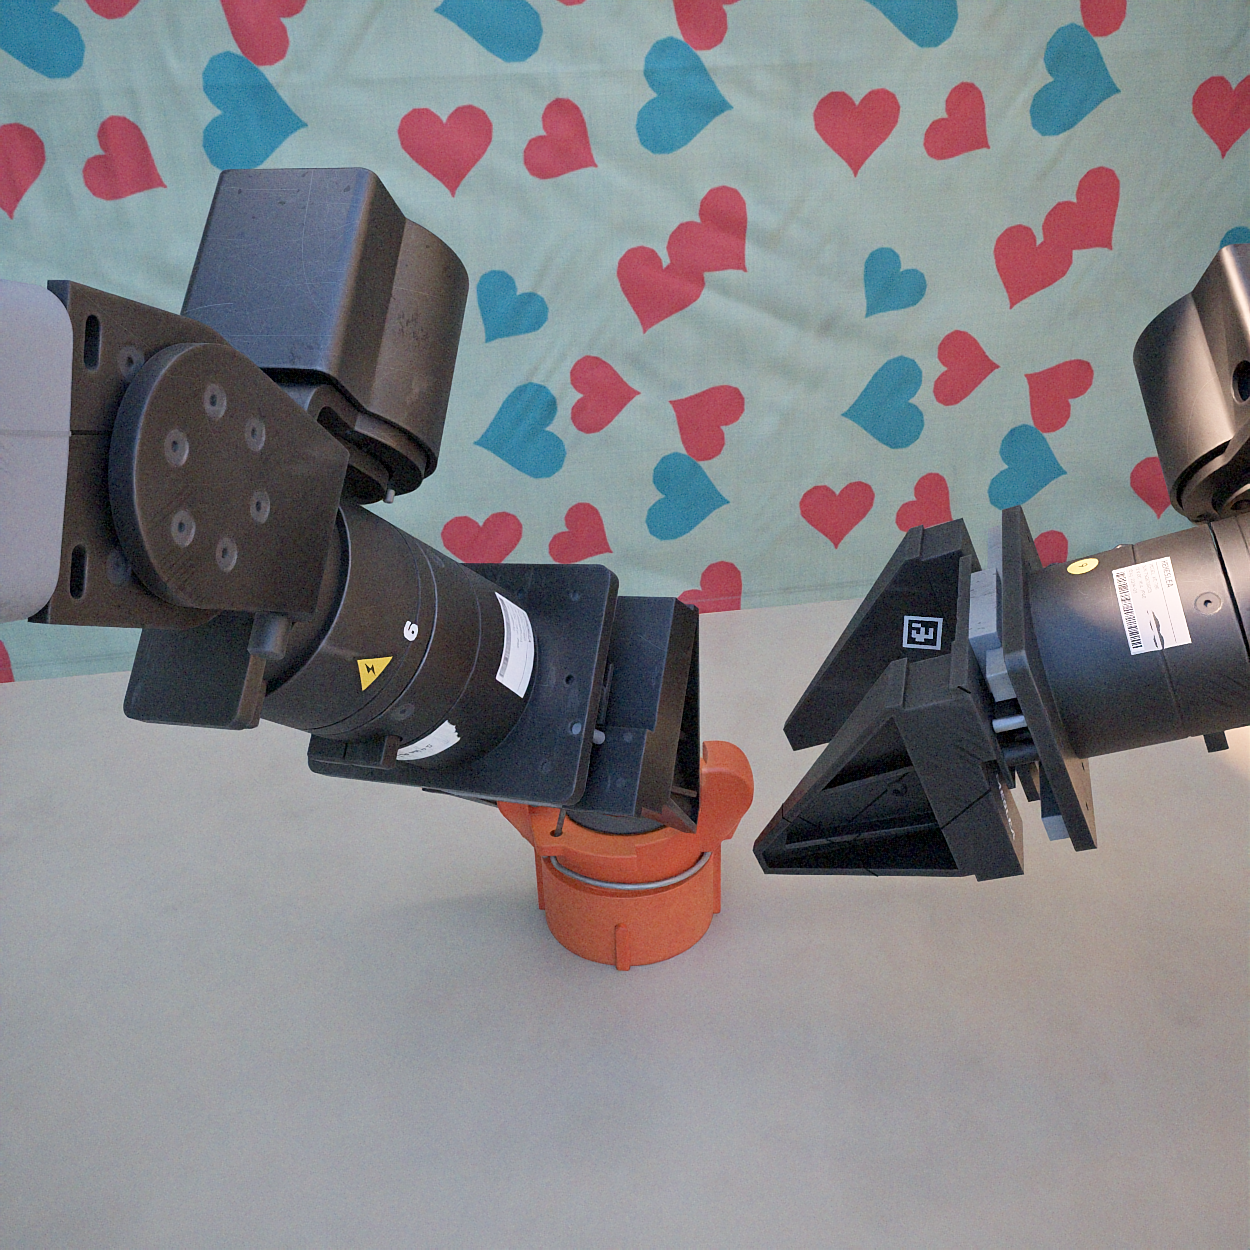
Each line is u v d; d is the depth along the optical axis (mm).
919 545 412
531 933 470
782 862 400
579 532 700
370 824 542
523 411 663
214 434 211
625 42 590
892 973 443
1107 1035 412
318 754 330
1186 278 693
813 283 658
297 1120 390
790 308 662
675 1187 362
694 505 704
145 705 279
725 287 651
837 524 725
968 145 639
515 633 347
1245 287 340
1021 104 634
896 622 421
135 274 600
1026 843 513
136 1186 368
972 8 610
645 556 713
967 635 343
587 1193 361
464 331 638
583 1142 378
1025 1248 339
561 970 450
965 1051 407
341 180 284
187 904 493
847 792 379
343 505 290
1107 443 731
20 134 565
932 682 337
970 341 688
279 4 559
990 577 367
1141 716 344
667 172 620
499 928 473
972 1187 358
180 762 596
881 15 604
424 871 508
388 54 575
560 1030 422
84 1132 388
